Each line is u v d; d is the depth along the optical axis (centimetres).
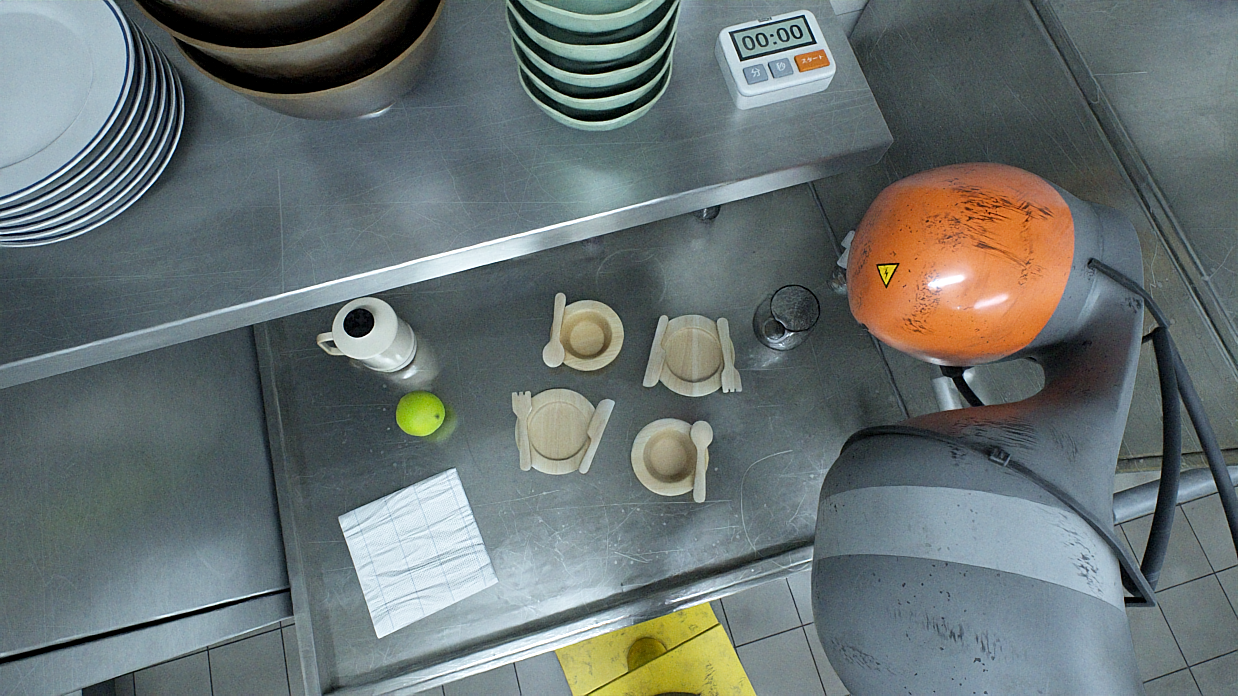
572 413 89.4
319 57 32.4
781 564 81.9
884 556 26.2
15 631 44.3
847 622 26.8
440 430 89.0
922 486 26.6
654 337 91.2
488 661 78.4
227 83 34.5
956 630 23.7
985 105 59.9
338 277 40.6
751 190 44.9
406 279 42.9
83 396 56.2
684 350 92.1
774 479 87.7
